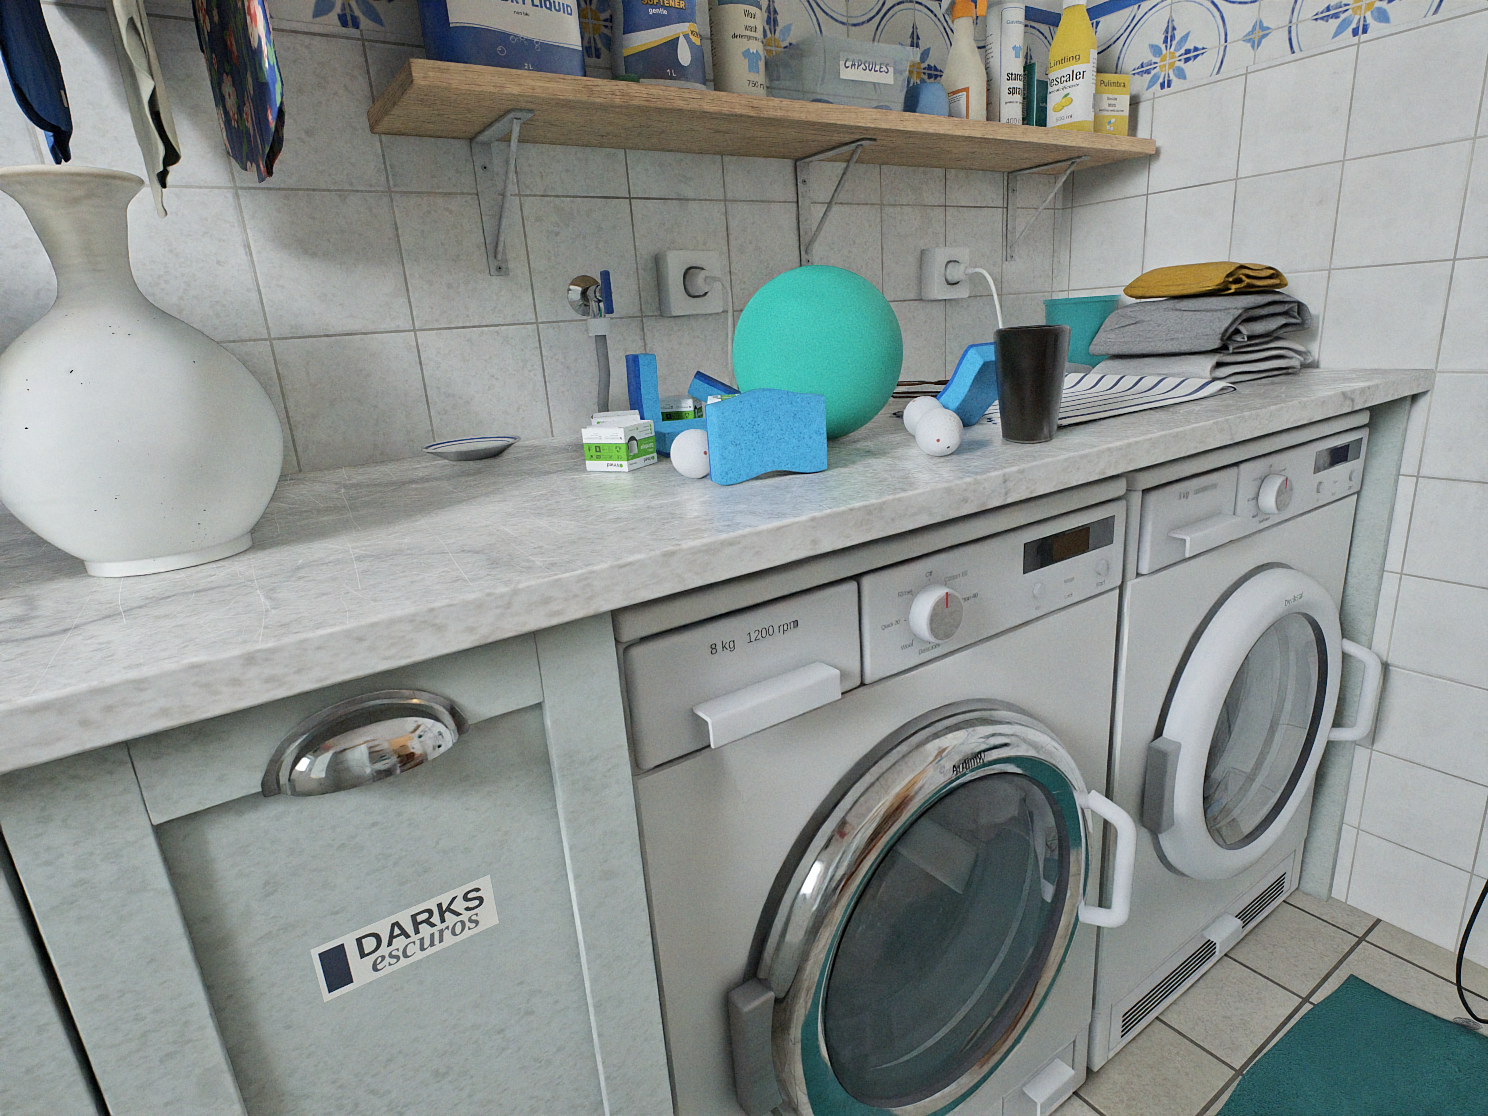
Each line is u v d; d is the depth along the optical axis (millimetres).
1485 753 1203
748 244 1191
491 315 1006
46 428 458
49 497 470
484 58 811
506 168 982
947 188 1389
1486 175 1068
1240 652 1005
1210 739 1002
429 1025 501
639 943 571
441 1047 508
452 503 680
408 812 467
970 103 1214
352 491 771
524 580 451
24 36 496
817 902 665
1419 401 1177
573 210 1037
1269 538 1092
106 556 505
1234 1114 1053
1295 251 1263
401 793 462
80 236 486
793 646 641
